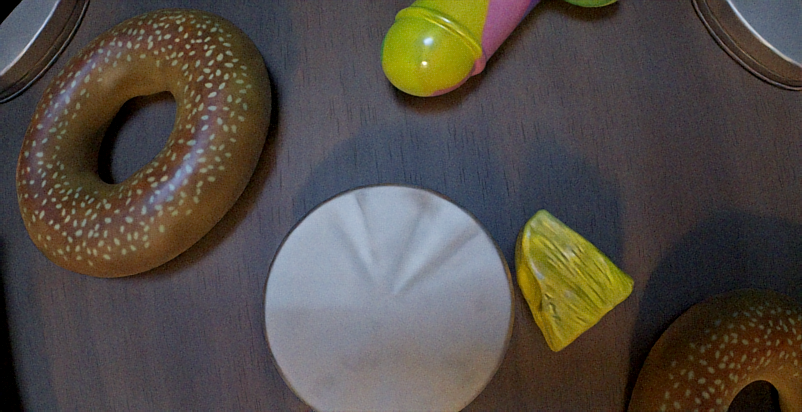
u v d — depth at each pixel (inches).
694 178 6.72
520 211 6.66
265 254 6.51
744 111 6.56
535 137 6.49
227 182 5.43
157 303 6.48
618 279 5.89
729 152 6.67
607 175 6.64
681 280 6.97
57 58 5.47
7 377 6.40
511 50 6.23
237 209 6.37
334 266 5.80
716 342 5.87
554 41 6.23
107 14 5.43
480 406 7.07
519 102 6.38
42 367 6.45
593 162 6.60
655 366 6.25
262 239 6.47
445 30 4.96
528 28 6.17
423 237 5.82
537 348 6.99
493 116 6.40
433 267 5.89
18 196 4.79
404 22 4.99
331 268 5.80
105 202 5.01
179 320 6.56
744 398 7.34
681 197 6.76
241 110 5.11
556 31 6.20
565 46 6.25
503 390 7.05
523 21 6.14
